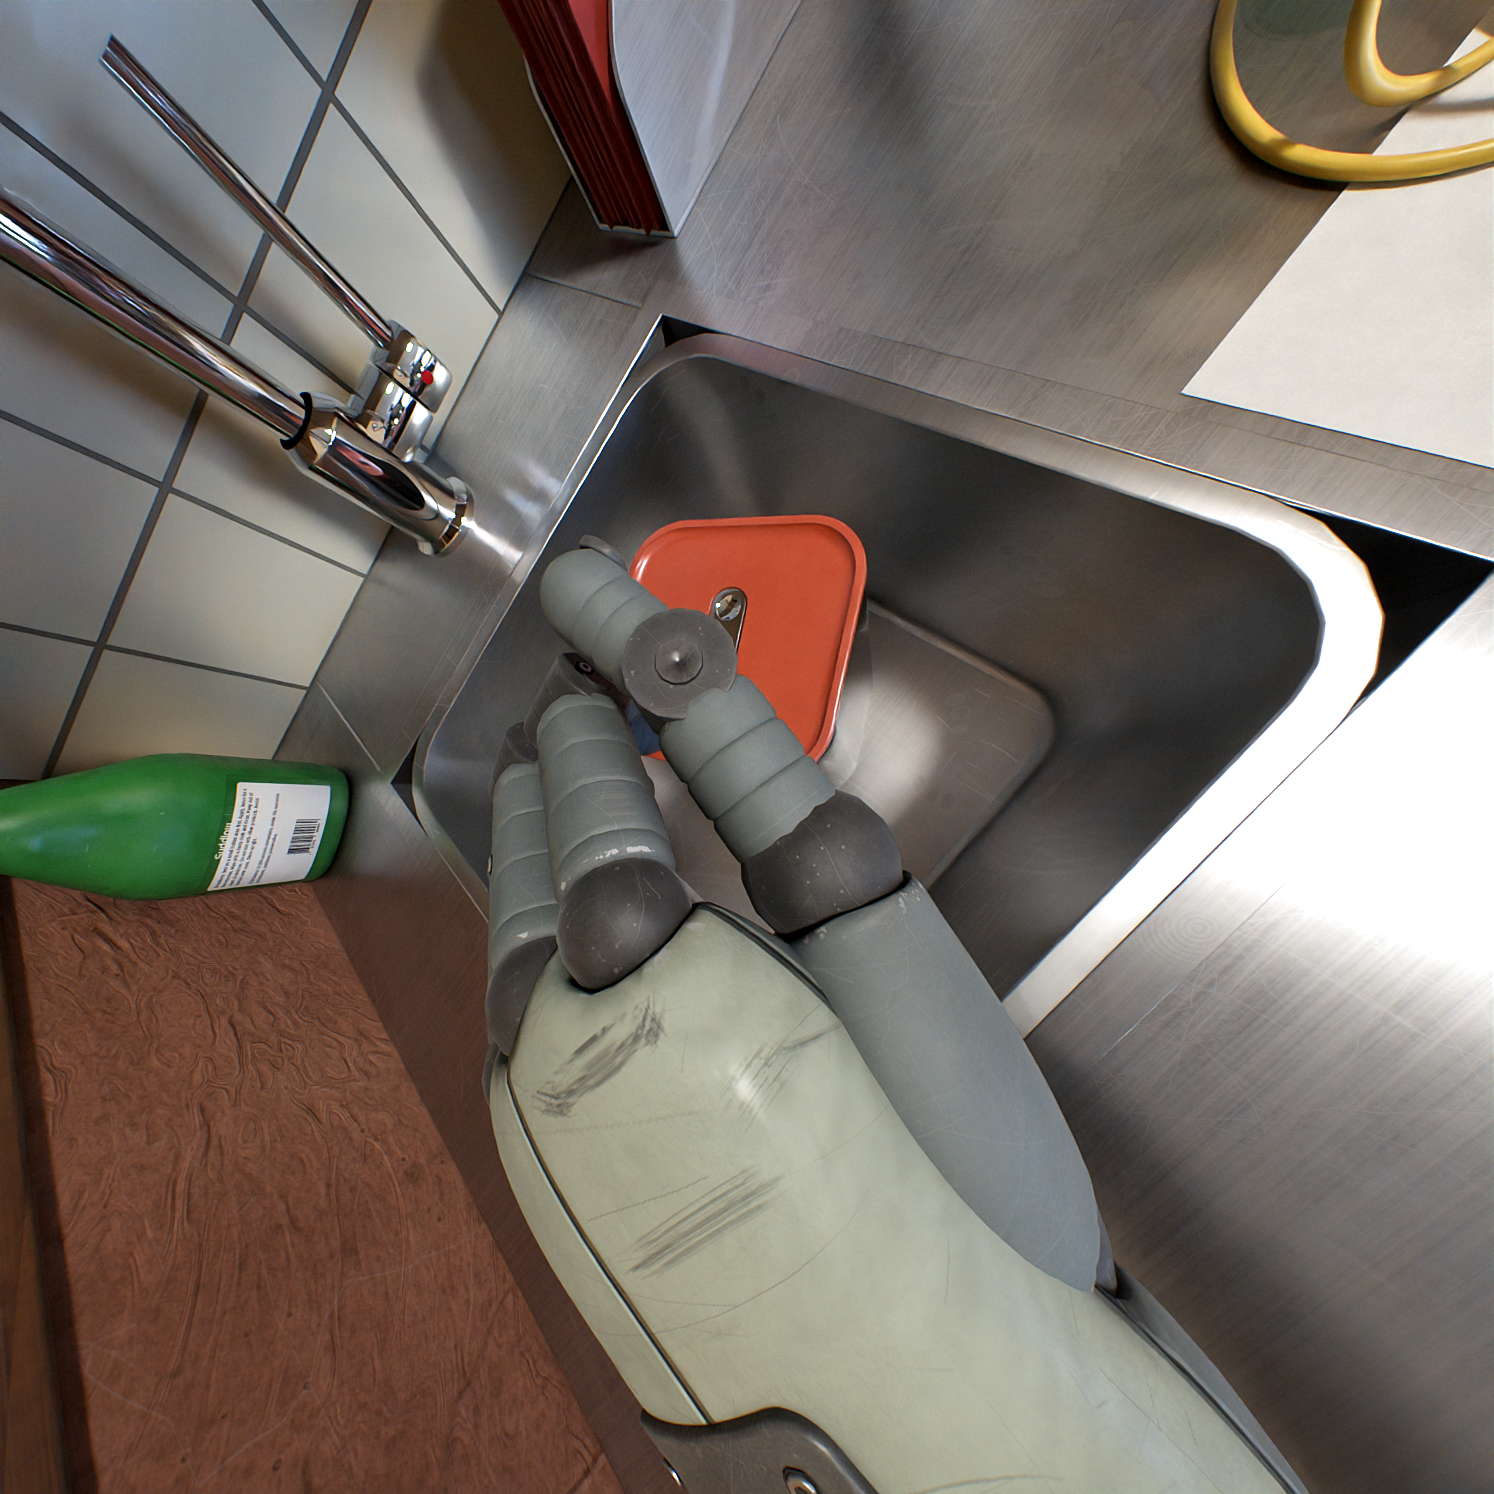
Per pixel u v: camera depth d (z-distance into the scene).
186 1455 0.134
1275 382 0.132
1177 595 0.162
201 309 0.209
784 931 0.057
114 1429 0.131
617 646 0.064
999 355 0.164
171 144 0.181
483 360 0.293
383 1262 0.190
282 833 0.268
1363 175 0.127
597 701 0.076
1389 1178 0.108
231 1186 0.182
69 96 0.163
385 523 0.311
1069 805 0.200
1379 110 0.129
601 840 0.055
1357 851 0.116
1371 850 0.115
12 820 0.190
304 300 0.229
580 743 0.067
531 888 0.068
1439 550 0.117
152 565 0.245
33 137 0.163
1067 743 0.255
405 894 0.269
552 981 0.052
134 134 0.175
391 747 0.290
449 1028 0.242
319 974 0.269
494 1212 0.217
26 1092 0.171
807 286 0.200
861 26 0.203
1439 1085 0.107
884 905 0.051
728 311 0.215
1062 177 0.162
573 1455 0.178
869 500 0.232
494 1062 0.063
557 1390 0.190
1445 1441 0.101
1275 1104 0.117
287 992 0.251
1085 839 0.167
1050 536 0.177
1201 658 0.163
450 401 0.297
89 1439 0.128
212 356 0.183
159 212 0.188
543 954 0.060
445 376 0.237
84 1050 0.188
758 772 0.057
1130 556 0.162
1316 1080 0.115
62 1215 0.154
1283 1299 0.113
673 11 0.185
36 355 0.187
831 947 0.050
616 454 0.249
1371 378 0.124
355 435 0.223
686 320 0.225
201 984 0.230
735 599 0.195
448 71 0.219
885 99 0.194
